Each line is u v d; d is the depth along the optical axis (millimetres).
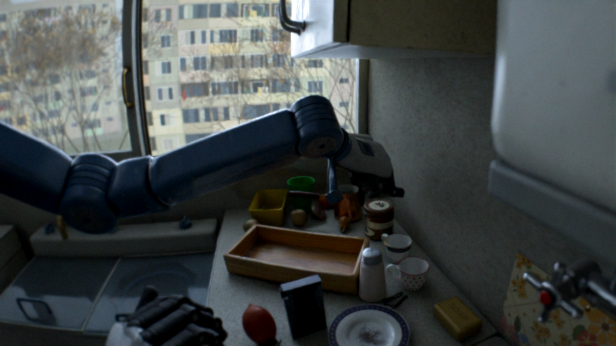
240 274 586
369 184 605
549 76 158
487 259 511
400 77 802
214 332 272
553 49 153
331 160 507
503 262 472
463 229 578
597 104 132
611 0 116
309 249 702
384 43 316
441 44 344
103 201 344
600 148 132
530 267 411
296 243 713
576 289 237
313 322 459
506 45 189
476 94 517
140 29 711
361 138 623
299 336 449
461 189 579
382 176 623
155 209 406
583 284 235
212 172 413
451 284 612
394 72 837
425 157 706
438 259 676
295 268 566
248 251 666
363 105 1066
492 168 222
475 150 531
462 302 517
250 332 397
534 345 394
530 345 402
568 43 143
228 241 713
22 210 541
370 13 302
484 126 504
